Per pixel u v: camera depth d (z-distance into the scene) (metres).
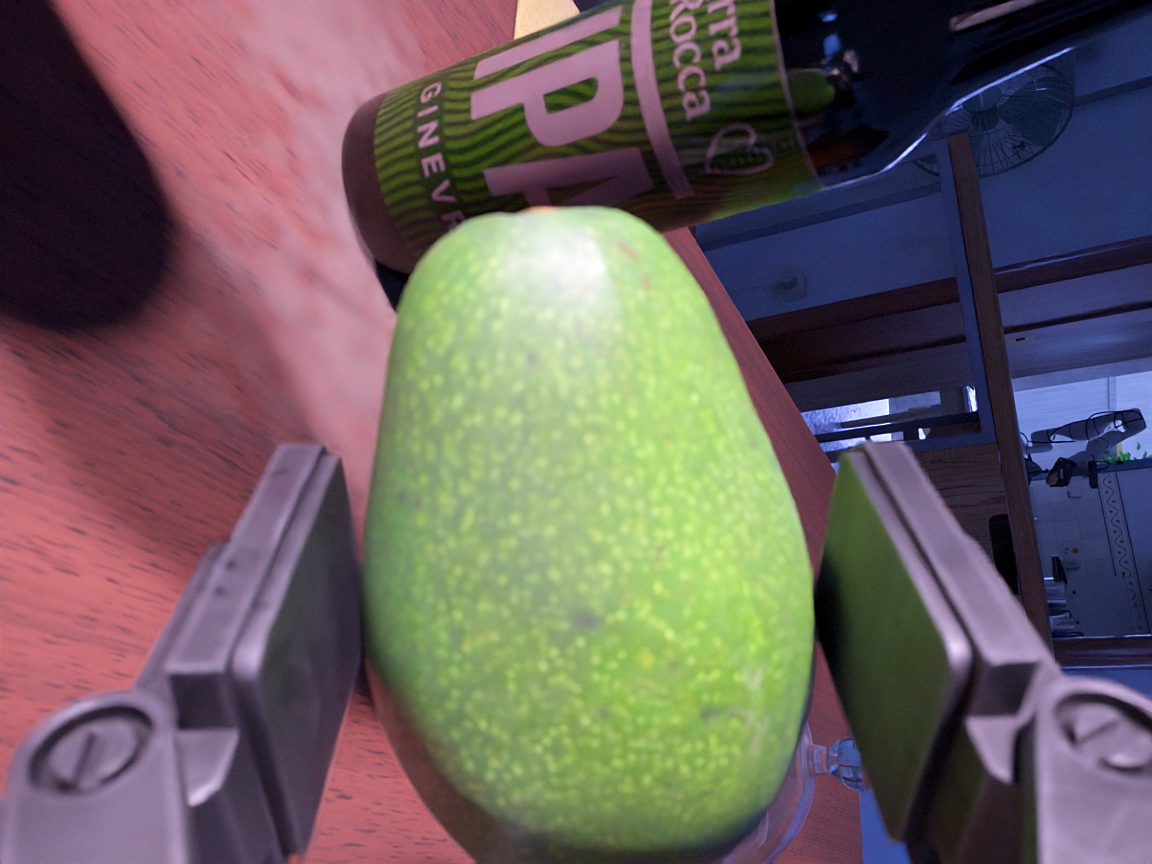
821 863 0.568
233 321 0.205
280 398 0.214
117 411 0.175
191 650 0.078
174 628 0.091
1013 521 1.648
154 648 0.089
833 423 5.085
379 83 0.268
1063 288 2.344
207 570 0.099
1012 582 2.064
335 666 0.106
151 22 0.196
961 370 3.004
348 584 0.113
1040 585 1.642
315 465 0.105
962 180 1.617
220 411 0.198
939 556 0.090
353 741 0.219
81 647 0.162
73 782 0.070
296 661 0.090
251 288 0.211
